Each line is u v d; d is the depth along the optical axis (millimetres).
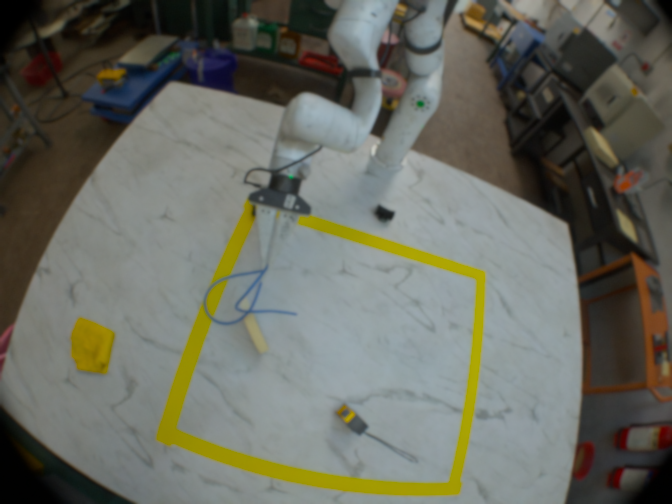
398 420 549
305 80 2080
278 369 545
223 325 556
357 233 730
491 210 898
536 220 949
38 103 1392
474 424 575
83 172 1298
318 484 451
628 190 1168
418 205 822
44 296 444
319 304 628
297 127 383
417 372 608
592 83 1835
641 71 1259
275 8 2664
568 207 1994
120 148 666
